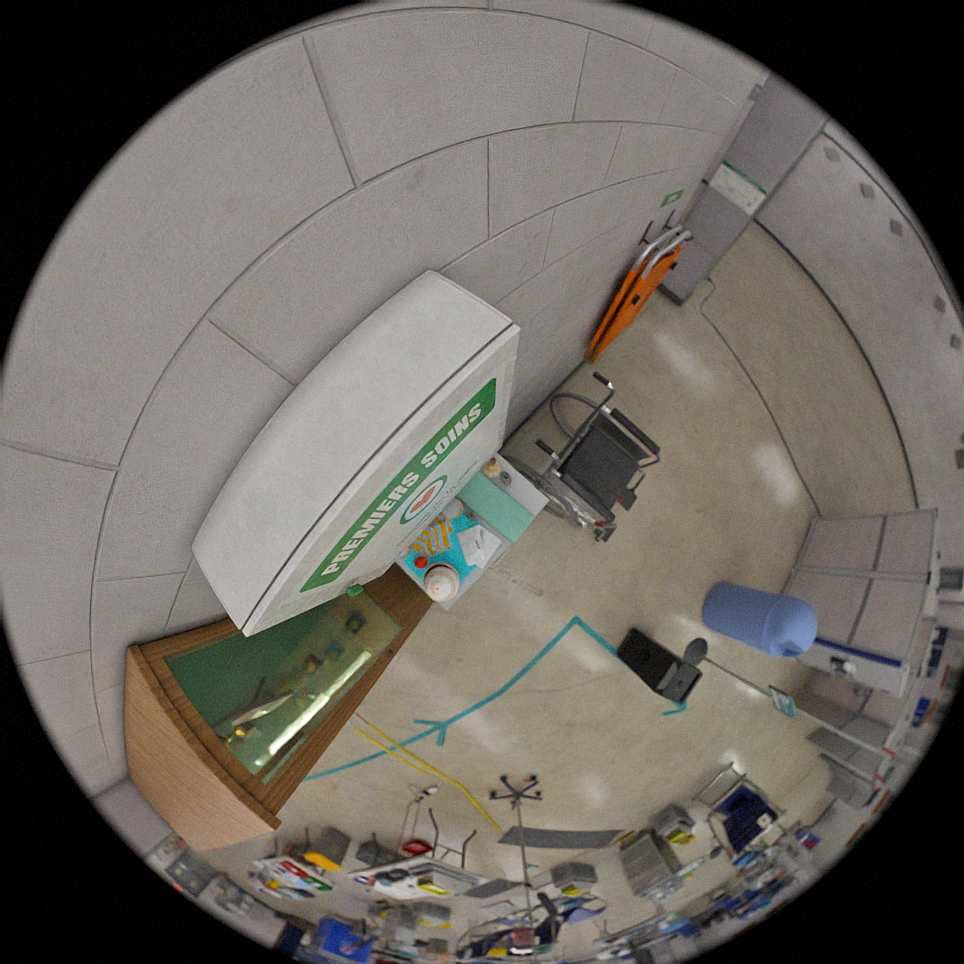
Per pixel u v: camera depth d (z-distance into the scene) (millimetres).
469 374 342
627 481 1585
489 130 179
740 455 2202
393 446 330
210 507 319
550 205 392
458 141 179
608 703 1971
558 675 2005
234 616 302
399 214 239
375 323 347
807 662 1539
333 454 327
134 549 197
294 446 328
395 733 1931
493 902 1469
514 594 2076
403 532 706
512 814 1812
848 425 2295
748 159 558
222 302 164
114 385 100
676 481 2170
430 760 1901
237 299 176
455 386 339
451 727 1948
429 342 343
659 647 1595
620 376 2263
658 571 2093
